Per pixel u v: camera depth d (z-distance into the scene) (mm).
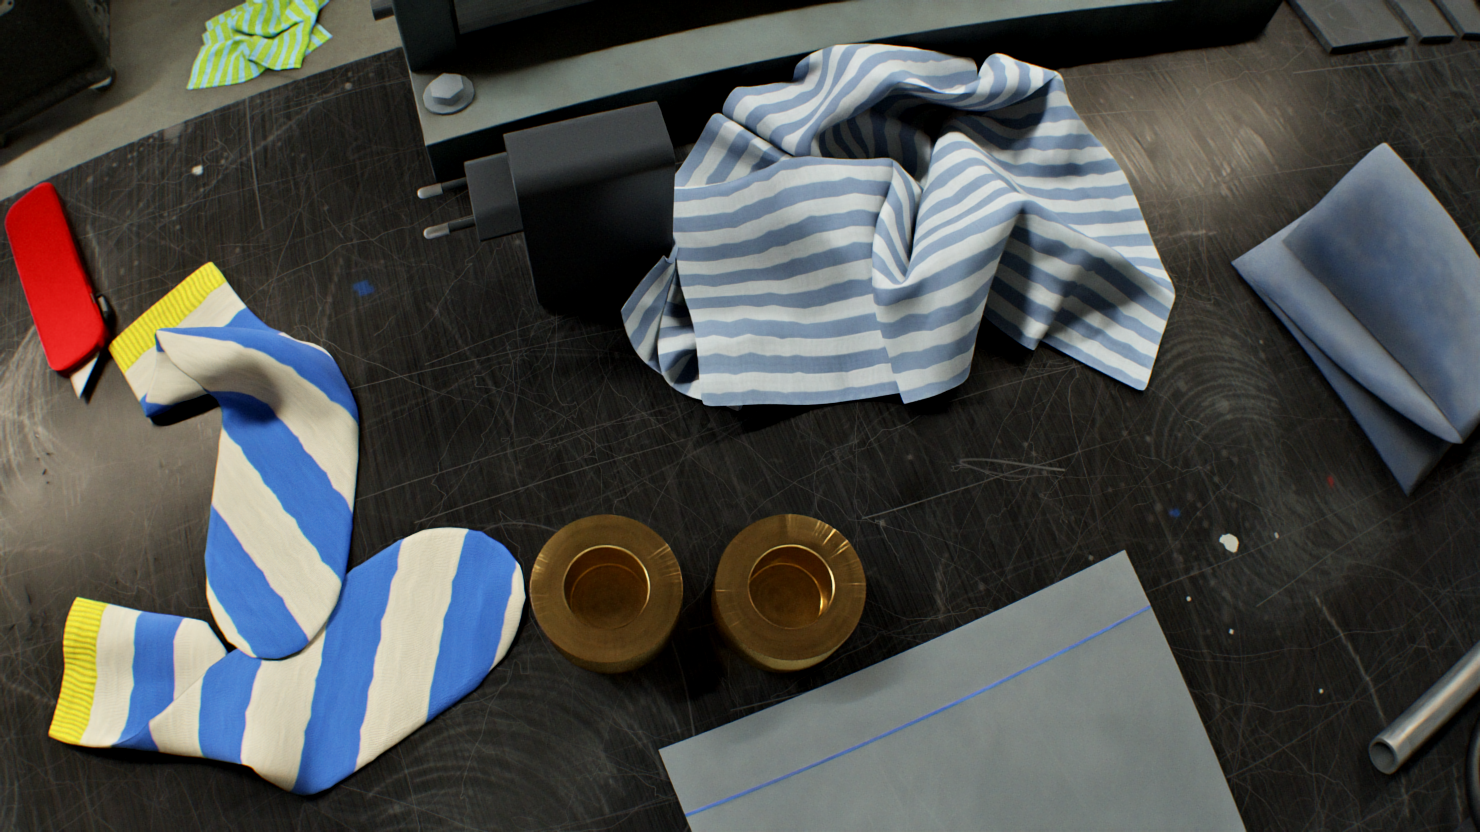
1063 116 442
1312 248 441
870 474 391
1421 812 346
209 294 394
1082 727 356
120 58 1568
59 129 1497
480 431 385
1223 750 355
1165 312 429
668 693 352
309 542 358
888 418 401
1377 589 387
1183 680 365
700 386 380
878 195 413
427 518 370
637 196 355
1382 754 354
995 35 467
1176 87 491
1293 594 383
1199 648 372
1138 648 370
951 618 371
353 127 439
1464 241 415
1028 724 355
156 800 315
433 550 362
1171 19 496
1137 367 417
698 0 444
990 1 461
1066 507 391
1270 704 364
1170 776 350
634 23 435
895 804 341
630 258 393
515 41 426
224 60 1567
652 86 421
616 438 389
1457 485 411
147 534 356
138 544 354
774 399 390
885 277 389
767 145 423
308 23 1583
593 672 353
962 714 356
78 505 357
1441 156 503
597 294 412
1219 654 371
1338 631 378
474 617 354
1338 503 402
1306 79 510
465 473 378
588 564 358
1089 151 451
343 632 348
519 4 407
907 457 395
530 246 363
